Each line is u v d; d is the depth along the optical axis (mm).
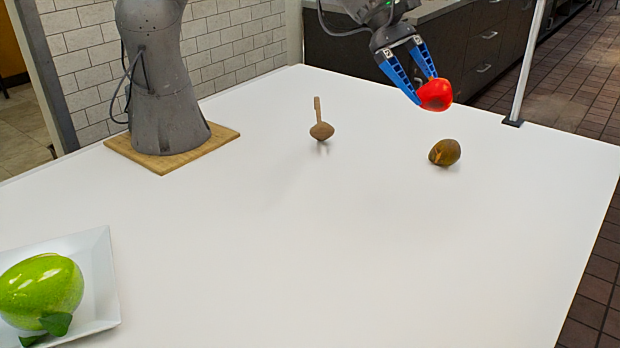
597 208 1093
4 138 3200
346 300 856
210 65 2327
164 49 1157
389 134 1432
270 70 2702
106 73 1894
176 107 1270
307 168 1262
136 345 772
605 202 1113
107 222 1062
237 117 1548
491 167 1259
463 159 1297
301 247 984
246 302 853
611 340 1716
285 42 2726
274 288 883
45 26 1644
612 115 3446
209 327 804
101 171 1257
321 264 939
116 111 1989
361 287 884
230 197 1146
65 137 1840
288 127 1479
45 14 1630
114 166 1280
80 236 980
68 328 792
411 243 992
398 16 945
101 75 1880
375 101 1655
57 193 1166
